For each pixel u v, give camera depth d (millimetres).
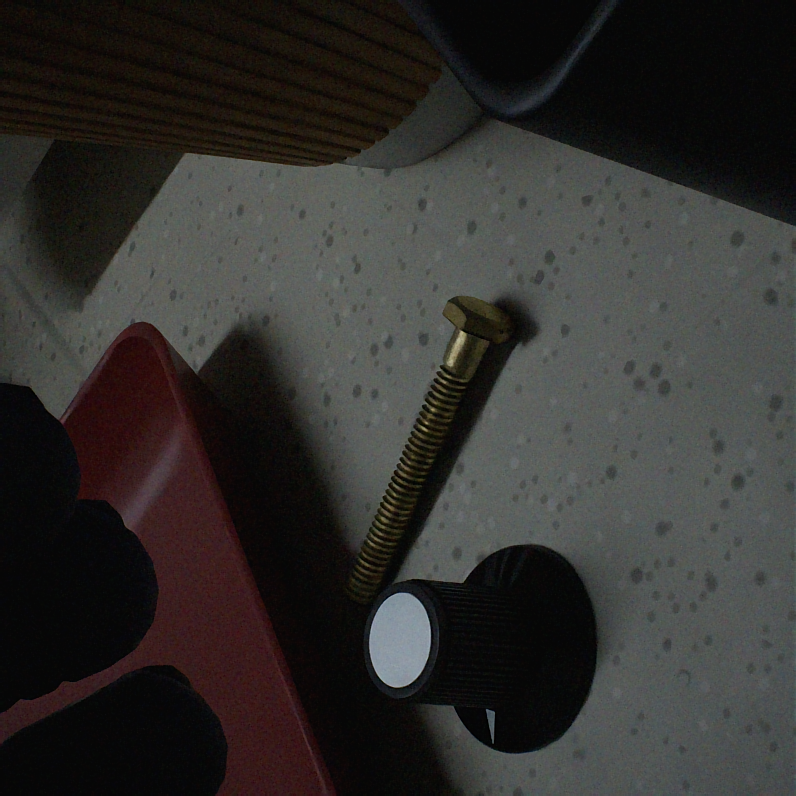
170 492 358
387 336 319
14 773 146
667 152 166
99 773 146
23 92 256
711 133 166
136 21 251
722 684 249
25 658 141
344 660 314
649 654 260
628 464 270
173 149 296
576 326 283
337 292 332
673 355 266
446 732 291
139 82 264
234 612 335
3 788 146
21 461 132
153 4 251
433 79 292
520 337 292
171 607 351
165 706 149
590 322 281
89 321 402
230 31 263
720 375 258
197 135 285
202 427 326
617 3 150
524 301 293
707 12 154
